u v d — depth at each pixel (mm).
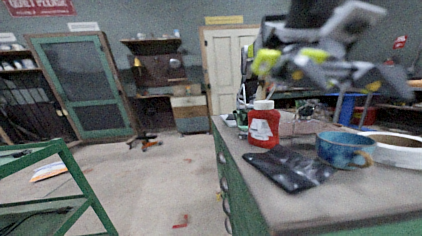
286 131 461
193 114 2336
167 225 892
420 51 1865
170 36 2164
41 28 2126
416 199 199
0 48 2124
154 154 1896
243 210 332
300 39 206
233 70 2156
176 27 2293
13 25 2081
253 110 367
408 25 1931
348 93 2137
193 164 1579
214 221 896
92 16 2134
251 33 1998
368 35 2372
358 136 282
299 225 171
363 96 2577
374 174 254
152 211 1004
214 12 2269
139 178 1396
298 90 2397
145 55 2376
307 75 128
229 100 2330
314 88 126
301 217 185
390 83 132
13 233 502
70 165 566
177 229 863
